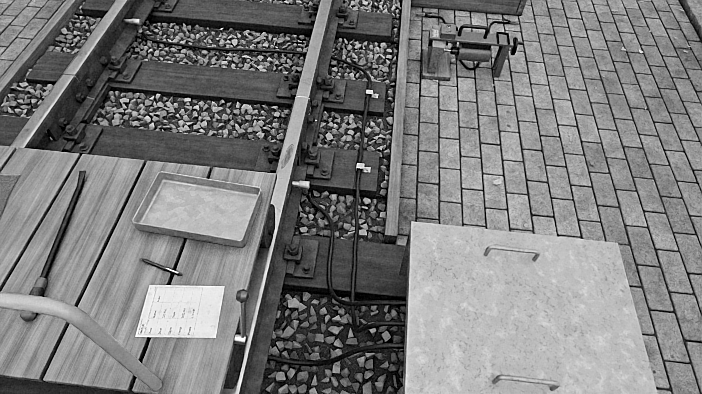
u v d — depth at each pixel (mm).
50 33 2563
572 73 2740
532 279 1328
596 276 1339
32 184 1509
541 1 3181
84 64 2173
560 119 2510
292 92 2292
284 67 2531
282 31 2691
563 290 1310
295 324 1677
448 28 2531
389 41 2670
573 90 2652
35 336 1222
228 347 1220
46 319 1250
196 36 2659
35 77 2350
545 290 1309
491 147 2380
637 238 2080
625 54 2862
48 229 1413
